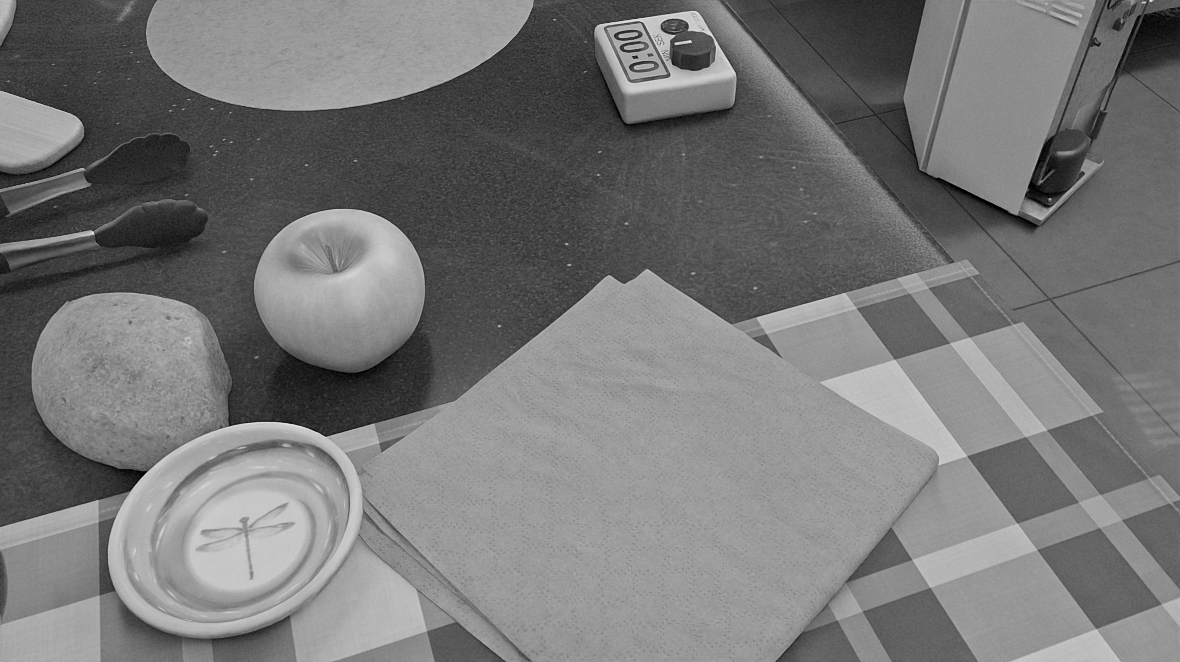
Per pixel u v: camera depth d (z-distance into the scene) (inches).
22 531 16.51
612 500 16.44
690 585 15.35
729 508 16.28
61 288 20.52
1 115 24.18
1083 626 14.93
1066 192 77.00
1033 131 70.71
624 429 17.42
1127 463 16.89
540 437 17.35
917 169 80.46
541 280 20.34
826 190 22.06
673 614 15.03
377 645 15.00
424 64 25.84
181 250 21.23
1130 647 14.69
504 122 24.09
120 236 20.67
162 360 16.91
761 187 22.18
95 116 24.68
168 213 20.63
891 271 20.27
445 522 16.23
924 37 79.51
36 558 16.16
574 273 20.45
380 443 17.56
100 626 15.32
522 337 19.28
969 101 73.10
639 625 14.93
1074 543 15.88
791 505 16.28
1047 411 17.68
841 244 20.85
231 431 16.63
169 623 14.30
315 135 23.91
